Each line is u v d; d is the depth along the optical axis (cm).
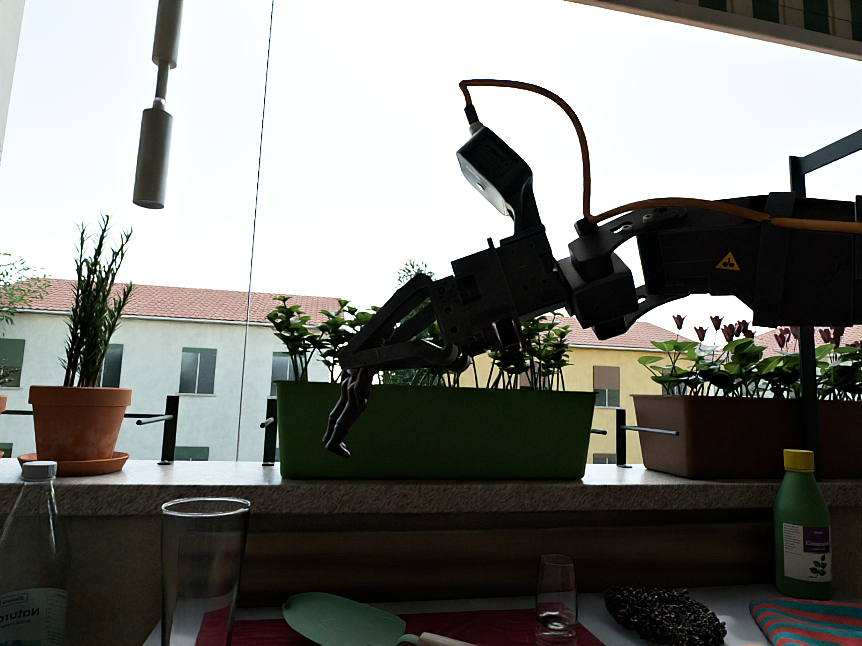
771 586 83.6
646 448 102.9
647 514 85.8
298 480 77.7
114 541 70.0
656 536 82.2
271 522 74.2
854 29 136.9
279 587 70.5
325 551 72.2
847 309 28.5
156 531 71.2
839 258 27.3
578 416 87.0
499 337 39.1
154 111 51.2
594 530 80.3
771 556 85.9
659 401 98.4
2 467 78.6
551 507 81.1
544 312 35.1
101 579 69.2
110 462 76.8
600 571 79.8
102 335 81.2
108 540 69.9
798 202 30.1
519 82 35.7
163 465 87.2
